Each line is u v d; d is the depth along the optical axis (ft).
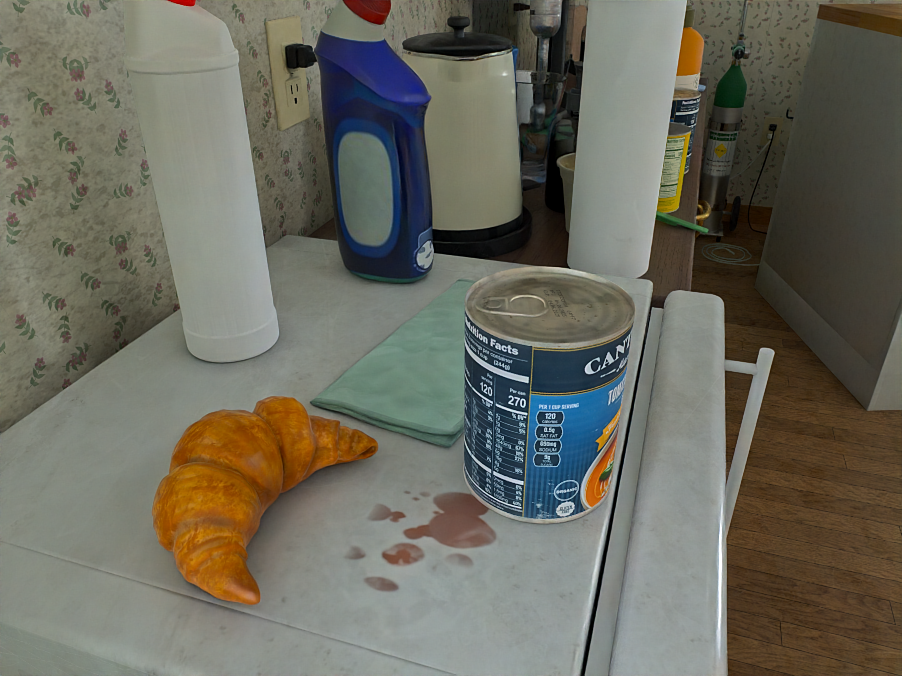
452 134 2.433
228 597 1.077
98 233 1.901
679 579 1.173
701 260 9.118
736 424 6.089
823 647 4.194
